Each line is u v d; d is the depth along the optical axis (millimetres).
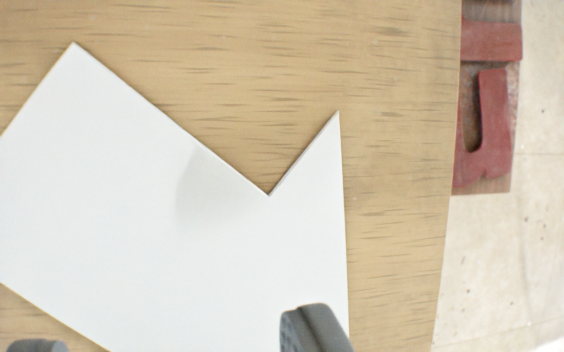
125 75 104
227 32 109
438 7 123
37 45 97
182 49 107
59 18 98
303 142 119
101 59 102
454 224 1078
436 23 123
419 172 130
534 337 1249
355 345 136
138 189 108
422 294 139
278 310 124
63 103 100
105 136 104
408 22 121
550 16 1054
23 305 107
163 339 117
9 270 103
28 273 105
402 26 121
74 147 103
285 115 116
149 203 110
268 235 120
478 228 1101
